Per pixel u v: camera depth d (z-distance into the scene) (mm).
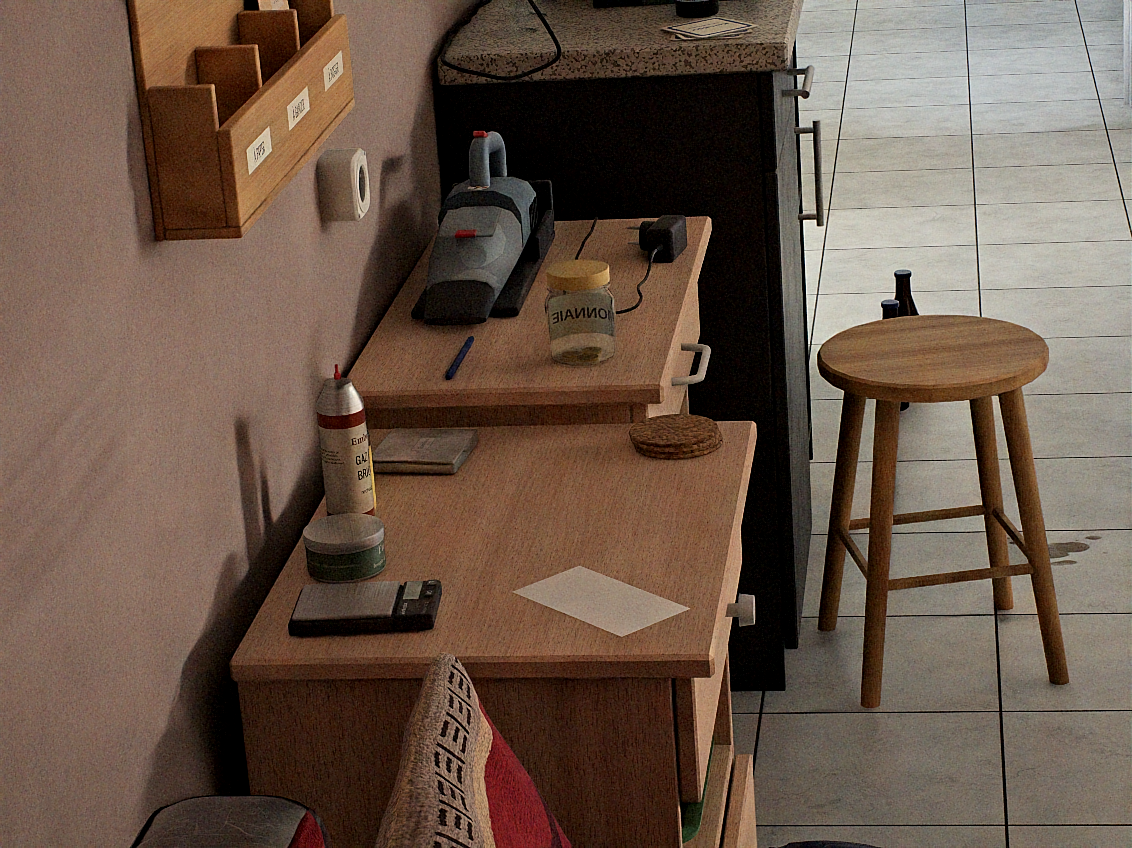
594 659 2331
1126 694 3697
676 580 2473
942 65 7398
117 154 2211
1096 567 4110
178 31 2365
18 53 1981
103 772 2140
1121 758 3522
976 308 5351
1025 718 3650
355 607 2418
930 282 5534
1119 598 3997
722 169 3541
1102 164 6309
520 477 2750
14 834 1937
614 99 3527
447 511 2675
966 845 3335
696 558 2519
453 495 2715
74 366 2091
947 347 3710
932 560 4179
